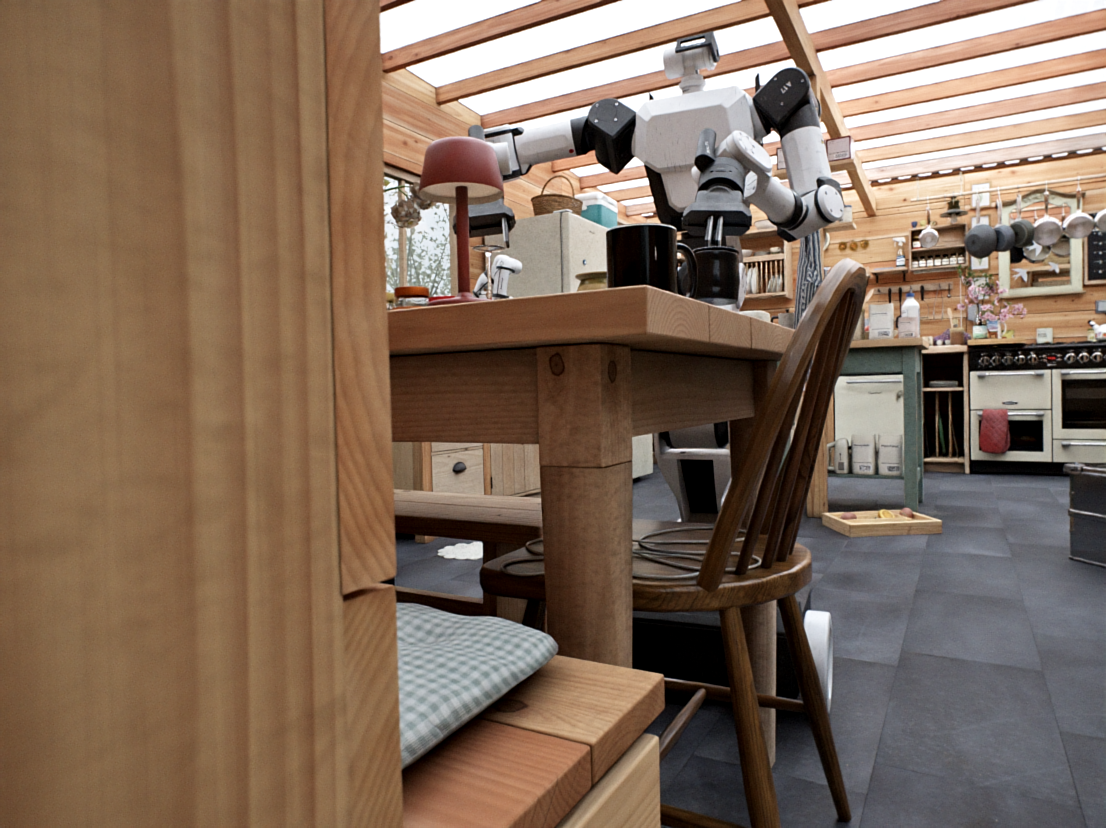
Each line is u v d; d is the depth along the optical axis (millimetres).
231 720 140
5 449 107
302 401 156
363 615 173
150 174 127
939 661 1723
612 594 684
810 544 3022
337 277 164
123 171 123
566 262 4276
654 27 3522
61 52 114
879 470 3664
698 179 1422
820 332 761
